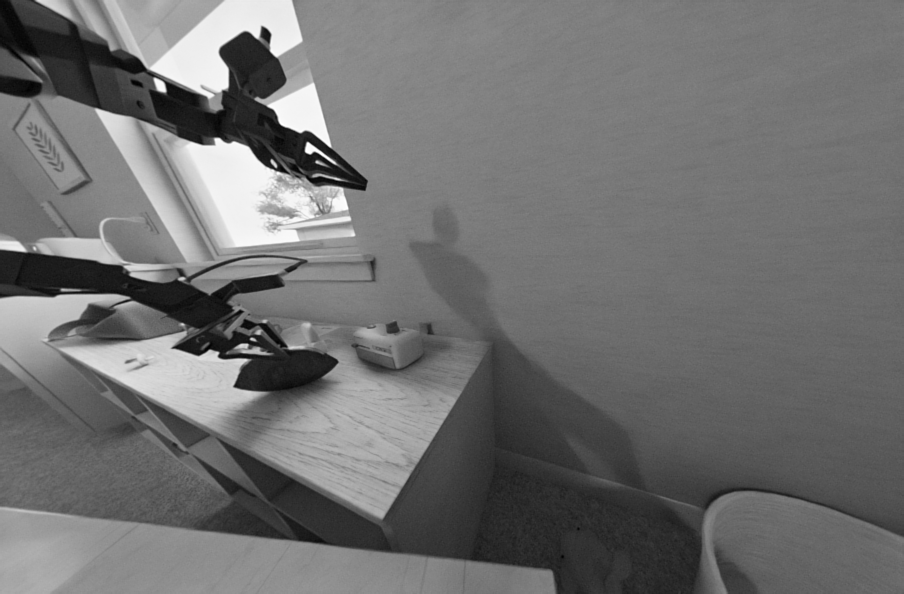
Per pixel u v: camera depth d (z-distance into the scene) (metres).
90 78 0.164
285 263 0.626
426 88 0.358
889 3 0.202
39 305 0.692
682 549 0.481
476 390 0.411
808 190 0.262
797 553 0.387
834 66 0.224
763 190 0.274
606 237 0.353
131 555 0.171
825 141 0.244
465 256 0.454
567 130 0.317
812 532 0.371
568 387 0.494
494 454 0.652
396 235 0.493
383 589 0.148
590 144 0.315
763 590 0.416
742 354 0.352
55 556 0.173
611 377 0.448
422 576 0.153
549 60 0.295
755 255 0.300
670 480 0.498
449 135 0.374
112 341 0.614
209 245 0.948
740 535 0.405
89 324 0.642
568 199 0.351
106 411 0.814
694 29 0.245
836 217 0.262
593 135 0.310
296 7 0.378
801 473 0.393
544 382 0.512
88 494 0.655
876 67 0.216
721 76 0.251
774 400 0.362
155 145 0.801
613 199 0.330
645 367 0.415
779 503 0.379
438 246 0.467
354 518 0.355
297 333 0.611
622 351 0.418
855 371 0.312
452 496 0.332
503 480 0.642
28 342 0.682
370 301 0.612
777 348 0.333
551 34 0.285
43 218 1.298
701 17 0.240
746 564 0.423
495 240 0.419
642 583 0.435
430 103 0.365
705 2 0.235
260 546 0.173
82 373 0.711
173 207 0.866
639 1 0.250
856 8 0.208
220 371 0.417
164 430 0.563
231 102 0.222
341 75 0.397
